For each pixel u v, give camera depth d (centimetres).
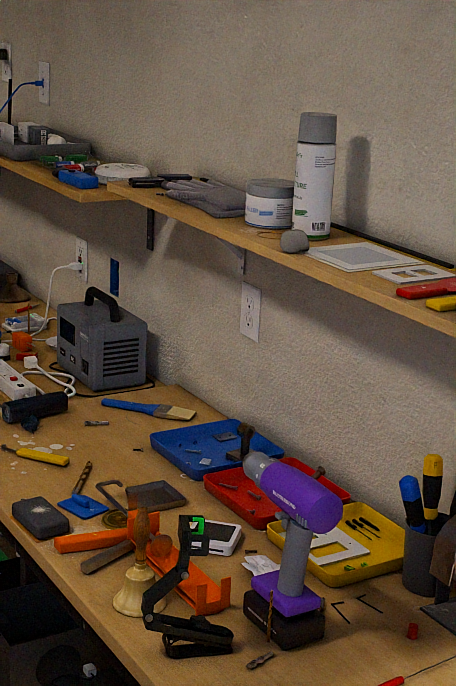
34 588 254.4
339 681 159.5
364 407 208.2
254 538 198.4
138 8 264.6
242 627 171.4
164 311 271.6
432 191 185.4
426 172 186.1
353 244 193.7
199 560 190.2
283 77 217.7
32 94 325.7
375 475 207.8
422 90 184.5
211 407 256.6
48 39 311.3
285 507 161.4
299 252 186.8
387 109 192.6
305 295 220.1
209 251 249.8
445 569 170.3
